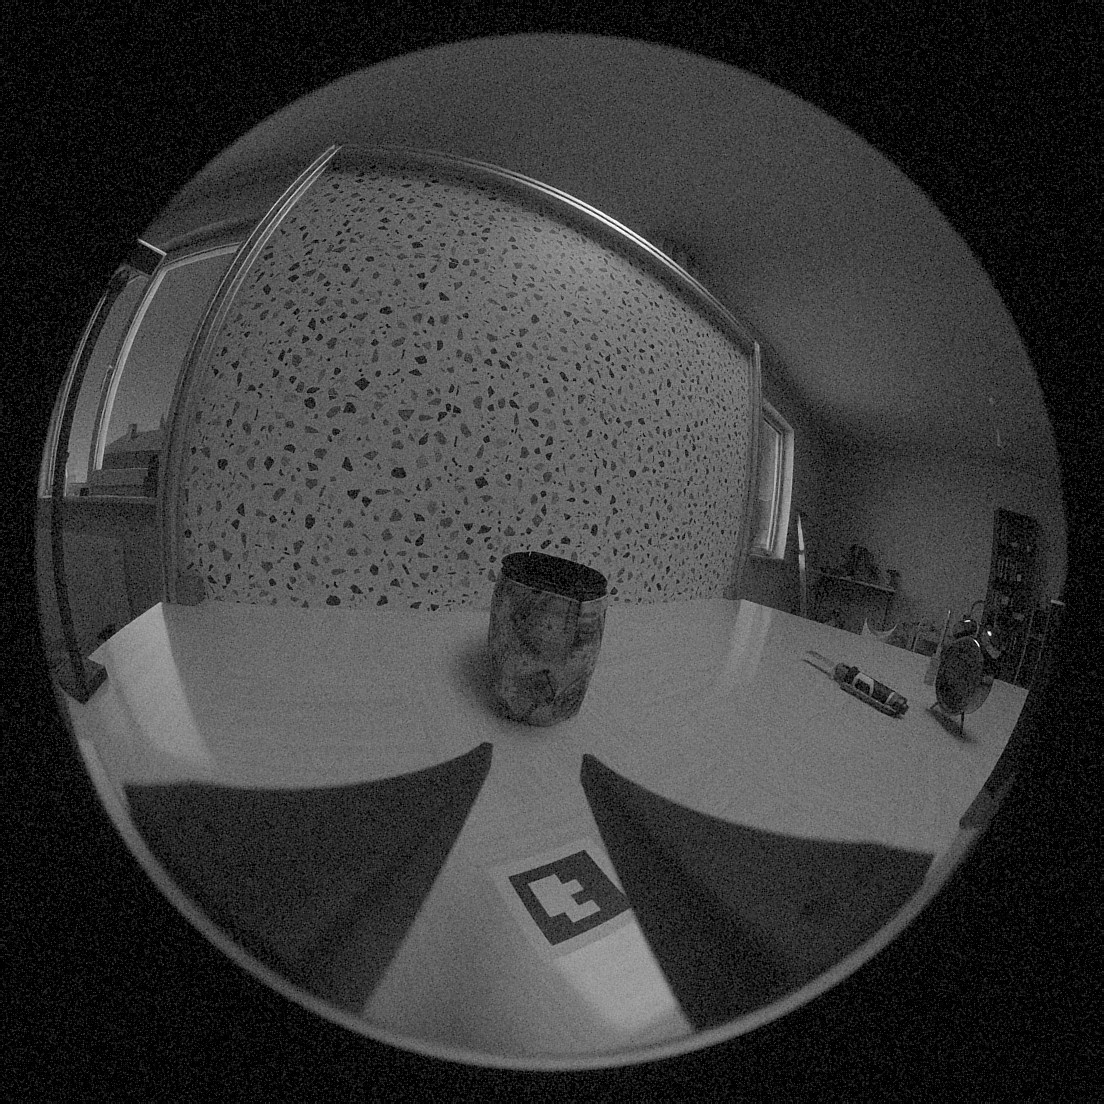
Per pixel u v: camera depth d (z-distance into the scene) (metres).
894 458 2.318
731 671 0.379
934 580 1.808
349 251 0.282
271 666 0.218
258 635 0.259
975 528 1.204
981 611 1.043
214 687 0.149
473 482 0.480
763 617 0.702
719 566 0.878
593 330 0.535
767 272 1.046
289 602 0.361
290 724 0.161
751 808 0.142
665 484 0.695
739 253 0.998
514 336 0.463
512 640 0.250
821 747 0.191
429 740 0.200
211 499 0.271
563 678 0.231
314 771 0.131
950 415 0.986
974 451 0.994
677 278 0.606
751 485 0.874
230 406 0.260
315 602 0.383
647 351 0.611
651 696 0.310
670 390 0.663
